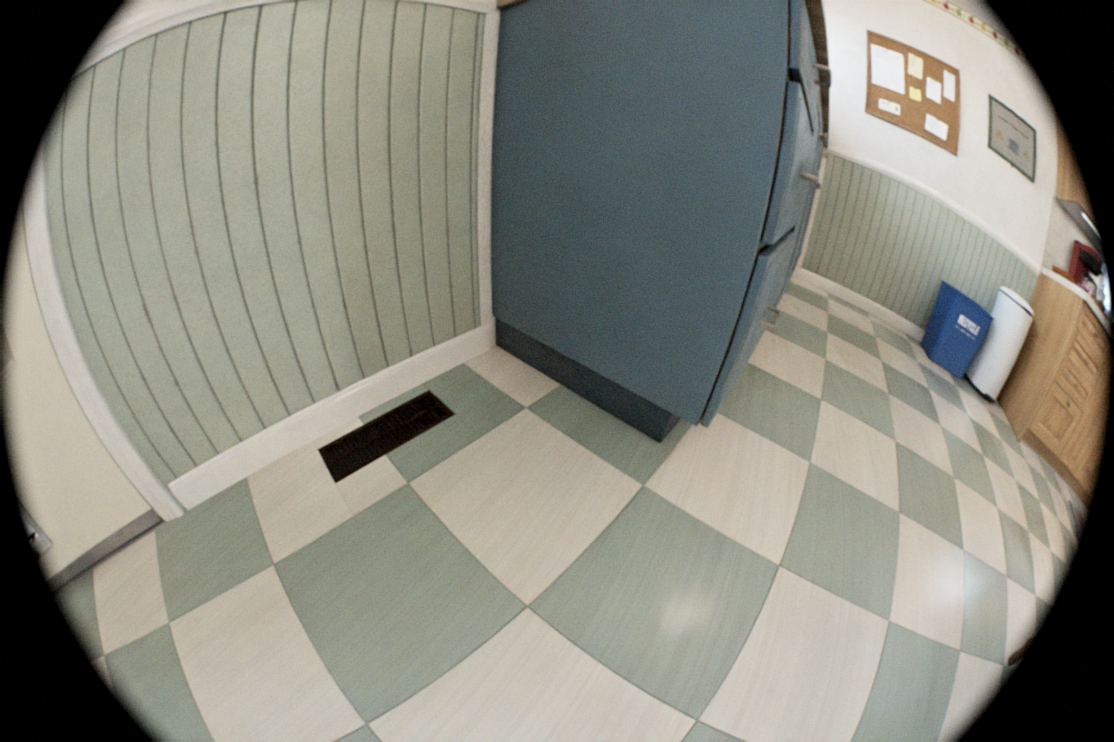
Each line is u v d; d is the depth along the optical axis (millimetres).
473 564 466
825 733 167
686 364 582
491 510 553
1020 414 578
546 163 608
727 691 286
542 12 447
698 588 438
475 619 391
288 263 473
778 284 754
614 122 485
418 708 262
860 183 1323
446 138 599
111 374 228
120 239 194
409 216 624
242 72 246
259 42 235
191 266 326
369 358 687
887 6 532
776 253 490
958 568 297
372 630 345
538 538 516
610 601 428
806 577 422
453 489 581
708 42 324
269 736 135
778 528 518
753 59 300
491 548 493
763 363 989
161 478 337
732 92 345
